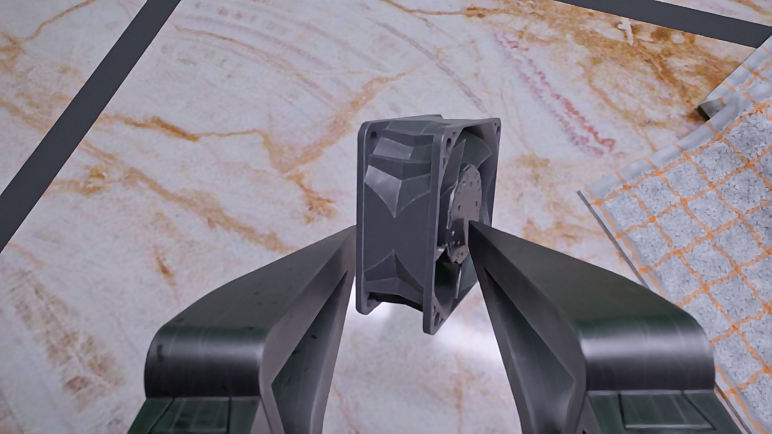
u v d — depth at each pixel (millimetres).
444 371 240
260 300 86
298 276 99
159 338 74
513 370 107
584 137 296
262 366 72
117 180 288
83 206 281
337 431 229
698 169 281
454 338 247
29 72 323
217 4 348
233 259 266
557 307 77
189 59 326
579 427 72
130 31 337
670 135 296
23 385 240
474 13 341
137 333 250
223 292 90
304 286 93
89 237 273
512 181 284
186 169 291
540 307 85
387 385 238
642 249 262
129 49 330
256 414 70
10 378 242
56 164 293
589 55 323
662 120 301
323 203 280
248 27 338
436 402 234
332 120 304
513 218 274
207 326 76
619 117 302
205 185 286
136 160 294
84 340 249
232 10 345
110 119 307
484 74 318
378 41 331
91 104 311
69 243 272
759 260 257
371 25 337
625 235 265
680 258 259
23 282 263
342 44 330
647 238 264
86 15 344
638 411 66
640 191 276
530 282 89
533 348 109
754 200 264
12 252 270
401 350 245
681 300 250
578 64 320
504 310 117
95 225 276
